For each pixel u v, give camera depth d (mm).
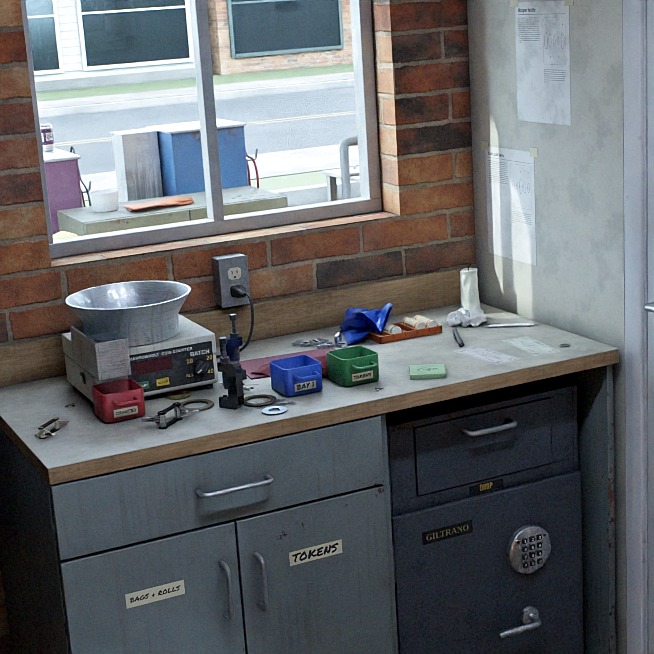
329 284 3341
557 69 3059
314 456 2704
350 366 2819
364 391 2796
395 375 2896
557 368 2928
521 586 3108
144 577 2590
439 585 3003
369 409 2736
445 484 2969
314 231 3293
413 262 3435
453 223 3465
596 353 2967
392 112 3337
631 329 2972
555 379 3136
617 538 3152
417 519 2940
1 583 3117
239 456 2628
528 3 3117
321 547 2754
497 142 3333
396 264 3414
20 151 2937
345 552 2782
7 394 2940
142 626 2609
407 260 3426
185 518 2603
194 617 2656
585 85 2976
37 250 2998
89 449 2545
